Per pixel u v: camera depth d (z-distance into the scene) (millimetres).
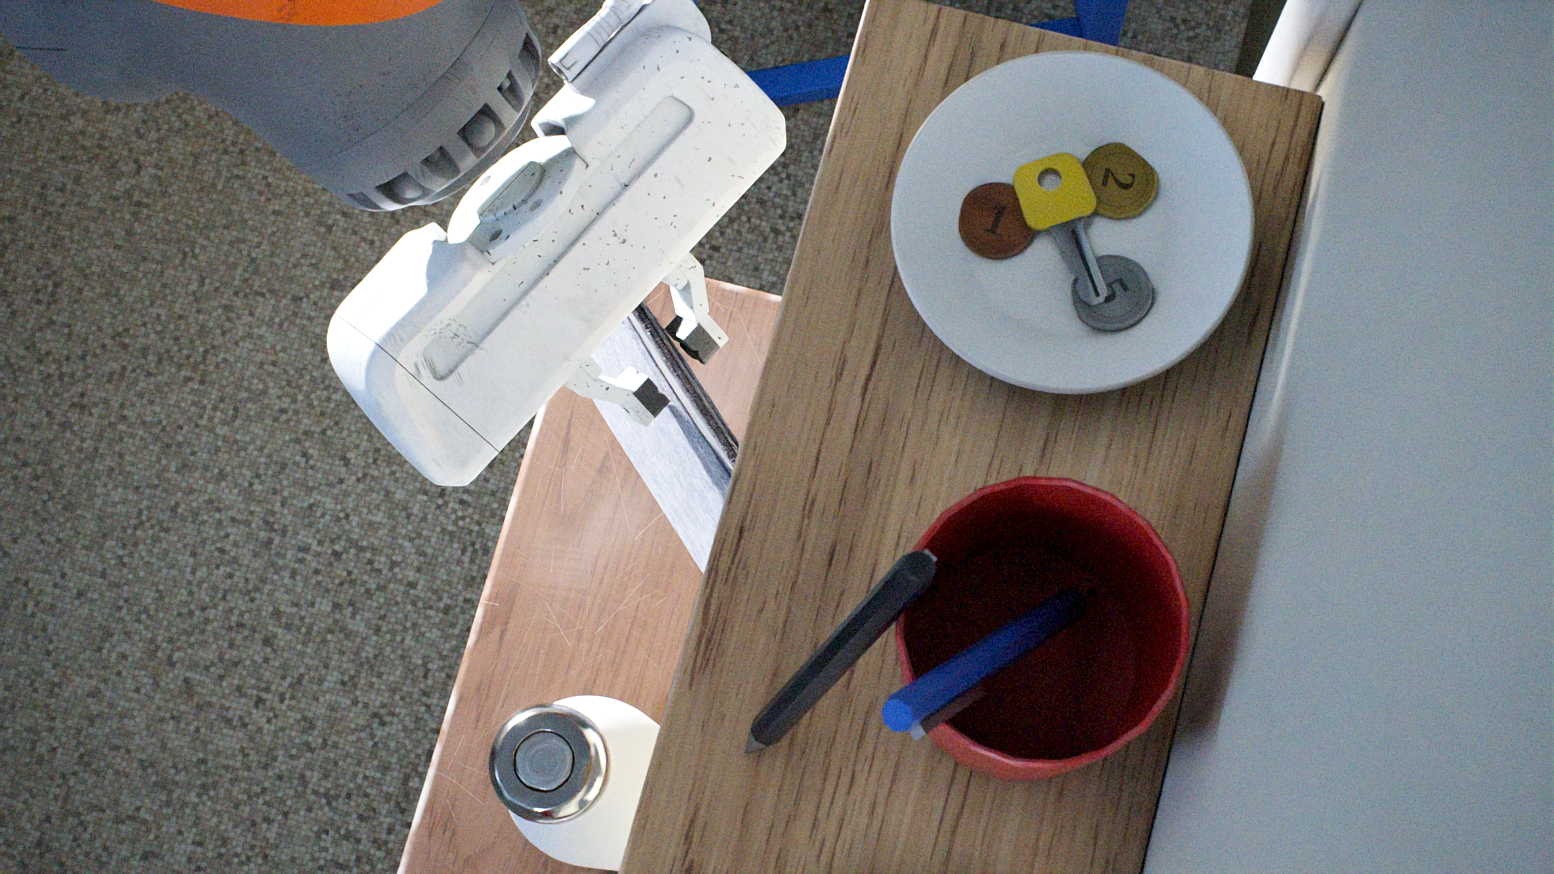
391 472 1856
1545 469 281
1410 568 352
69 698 1828
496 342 810
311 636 1829
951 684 535
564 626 1032
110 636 1838
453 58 735
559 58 806
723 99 829
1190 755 583
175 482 1864
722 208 843
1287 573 490
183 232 1912
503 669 1029
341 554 1843
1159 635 584
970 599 640
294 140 745
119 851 1798
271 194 1916
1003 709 633
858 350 662
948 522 561
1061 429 654
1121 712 631
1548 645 258
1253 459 615
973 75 679
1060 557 641
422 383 799
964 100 654
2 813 1810
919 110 678
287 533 1849
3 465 1875
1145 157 660
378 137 738
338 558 1842
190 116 1936
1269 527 542
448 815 1016
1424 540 347
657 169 823
